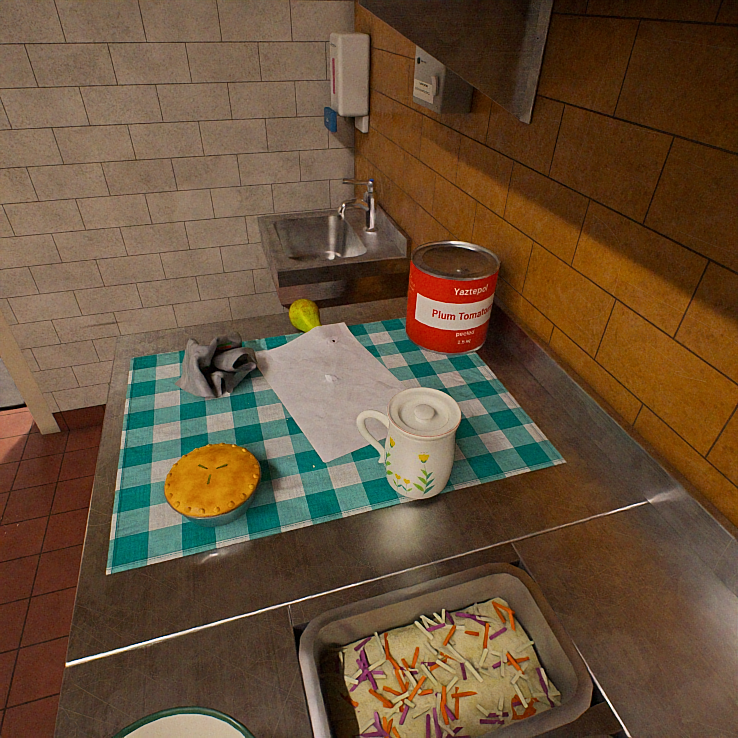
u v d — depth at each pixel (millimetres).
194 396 786
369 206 1420
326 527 600
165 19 1328
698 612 524
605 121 622
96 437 1960
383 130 1380
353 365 857
